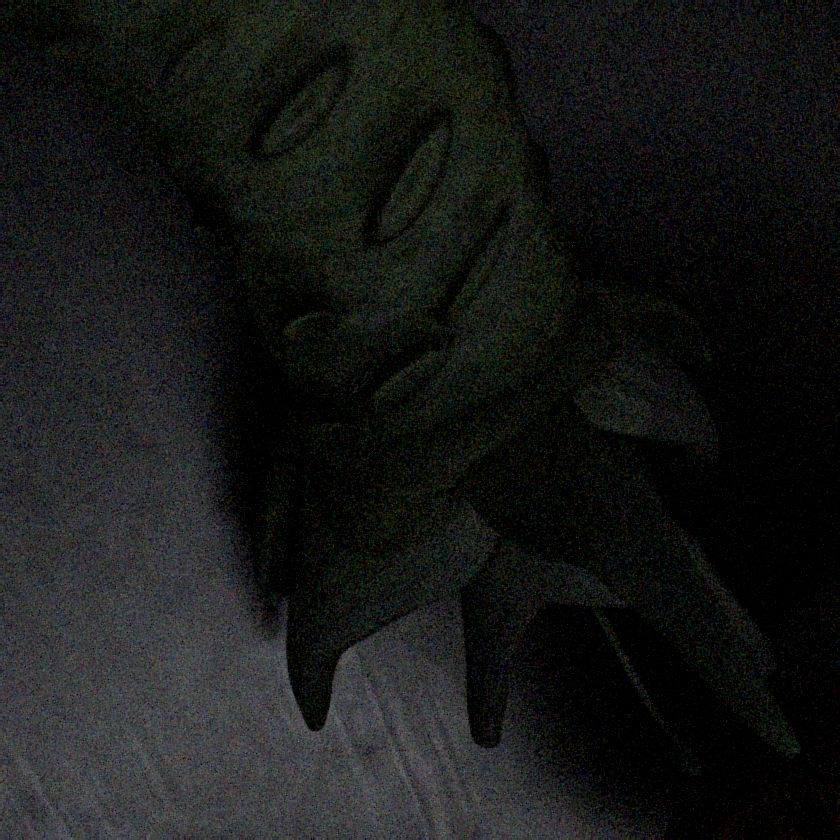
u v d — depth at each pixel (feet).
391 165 0.375
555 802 0.615
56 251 0.451
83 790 0.536
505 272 0.403
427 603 0.462
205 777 0.552
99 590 0.504
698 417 0.464
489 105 0.392
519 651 0.575
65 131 0.437
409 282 0.392
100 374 0.472
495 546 0.442
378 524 0.437
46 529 0.489
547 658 0.581
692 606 0.400
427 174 0.380
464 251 0.394
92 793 0.538
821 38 0.507
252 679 0.540
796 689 0.524
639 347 0.451
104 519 0.494
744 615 0.450
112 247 0.457
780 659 0.545
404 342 0.402
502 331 0.408
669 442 0.457
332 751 0.566
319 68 0.358
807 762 0.479
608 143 0.497
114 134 0.442
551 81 0.481
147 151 0.448
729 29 0.494
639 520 0.405
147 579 0.509
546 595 0.453
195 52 0.352
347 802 0.579
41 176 0.441
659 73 0.492
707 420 0.471
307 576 0.475
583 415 0.424
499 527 0.418
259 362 0.489
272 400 0.496
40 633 0.504
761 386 0.560
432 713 0.574
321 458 0.435
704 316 0.539
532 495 0.413
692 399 0.462
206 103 0.362
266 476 0.478
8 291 0.452
